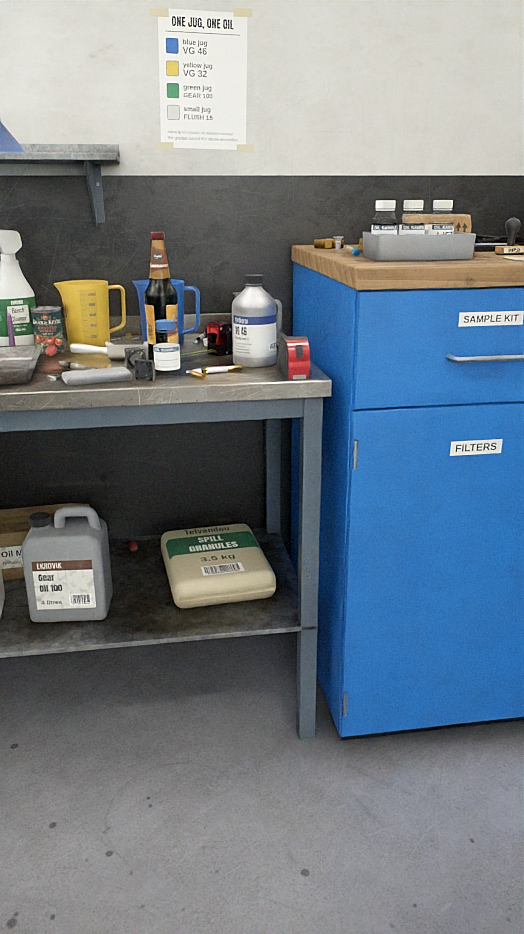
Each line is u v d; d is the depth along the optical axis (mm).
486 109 1895
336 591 1654
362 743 1777
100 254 1873
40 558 1634
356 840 1511
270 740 1788
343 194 1913
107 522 2128
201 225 1886
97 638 1636
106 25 1703
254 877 1430
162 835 1524
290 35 1768
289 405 1495
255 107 1810
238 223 1898
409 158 1908
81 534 1633
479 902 1377
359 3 1767
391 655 1646
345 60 1805
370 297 1358
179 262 1909
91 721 1855
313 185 1894
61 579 1655
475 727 1829
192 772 1690
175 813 1578
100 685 1991
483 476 1524
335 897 1388
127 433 2046
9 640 1630
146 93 1763
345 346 1456
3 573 1880
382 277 1339
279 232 1922
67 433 2020
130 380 1457
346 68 1812
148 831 1534
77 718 1866
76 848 1495
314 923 1339
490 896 1389
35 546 1623
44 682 2005
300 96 1817
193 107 1788
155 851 1487
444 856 1473
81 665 2076
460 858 1469
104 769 1700
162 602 1780
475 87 1873
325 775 1680
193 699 1935
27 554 1628
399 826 1544
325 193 1906
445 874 1434
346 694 1654
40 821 1559
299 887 1409
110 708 1902
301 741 1785
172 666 2070
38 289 1879
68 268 1873
